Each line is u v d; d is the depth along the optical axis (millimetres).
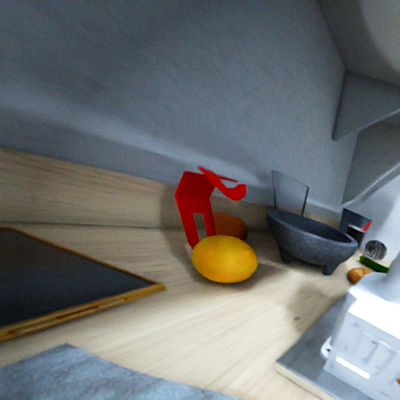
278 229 245
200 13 197
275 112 320
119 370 93
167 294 153
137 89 185
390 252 746
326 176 551
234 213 330
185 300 155
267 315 179
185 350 119
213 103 242
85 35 151
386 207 668
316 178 513
